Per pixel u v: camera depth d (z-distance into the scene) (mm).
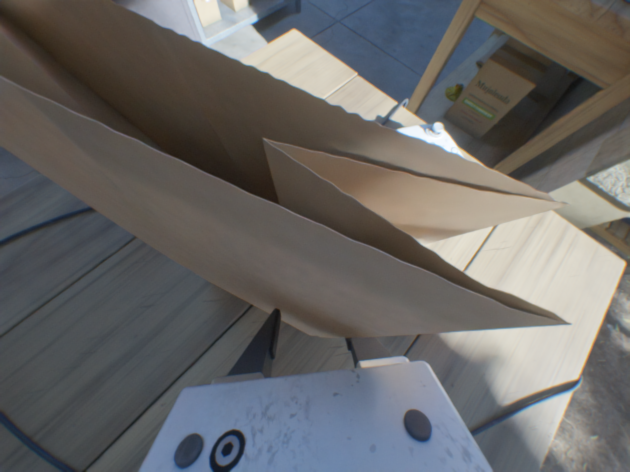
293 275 53
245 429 54
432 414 53
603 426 955
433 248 317
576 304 304
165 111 74
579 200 715
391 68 1628
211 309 272
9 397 232
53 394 235
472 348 277
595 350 1057
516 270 315
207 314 270
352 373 65
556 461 905
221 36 1477
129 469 219
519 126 1213
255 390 63
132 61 53
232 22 1501
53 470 216
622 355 1058
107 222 300
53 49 71
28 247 283
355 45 1689
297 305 89
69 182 78
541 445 248
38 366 242
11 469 214
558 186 743
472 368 269
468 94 1044
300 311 100
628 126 668
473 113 1086
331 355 264
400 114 400
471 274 309
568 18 649
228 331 266
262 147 62
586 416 964
